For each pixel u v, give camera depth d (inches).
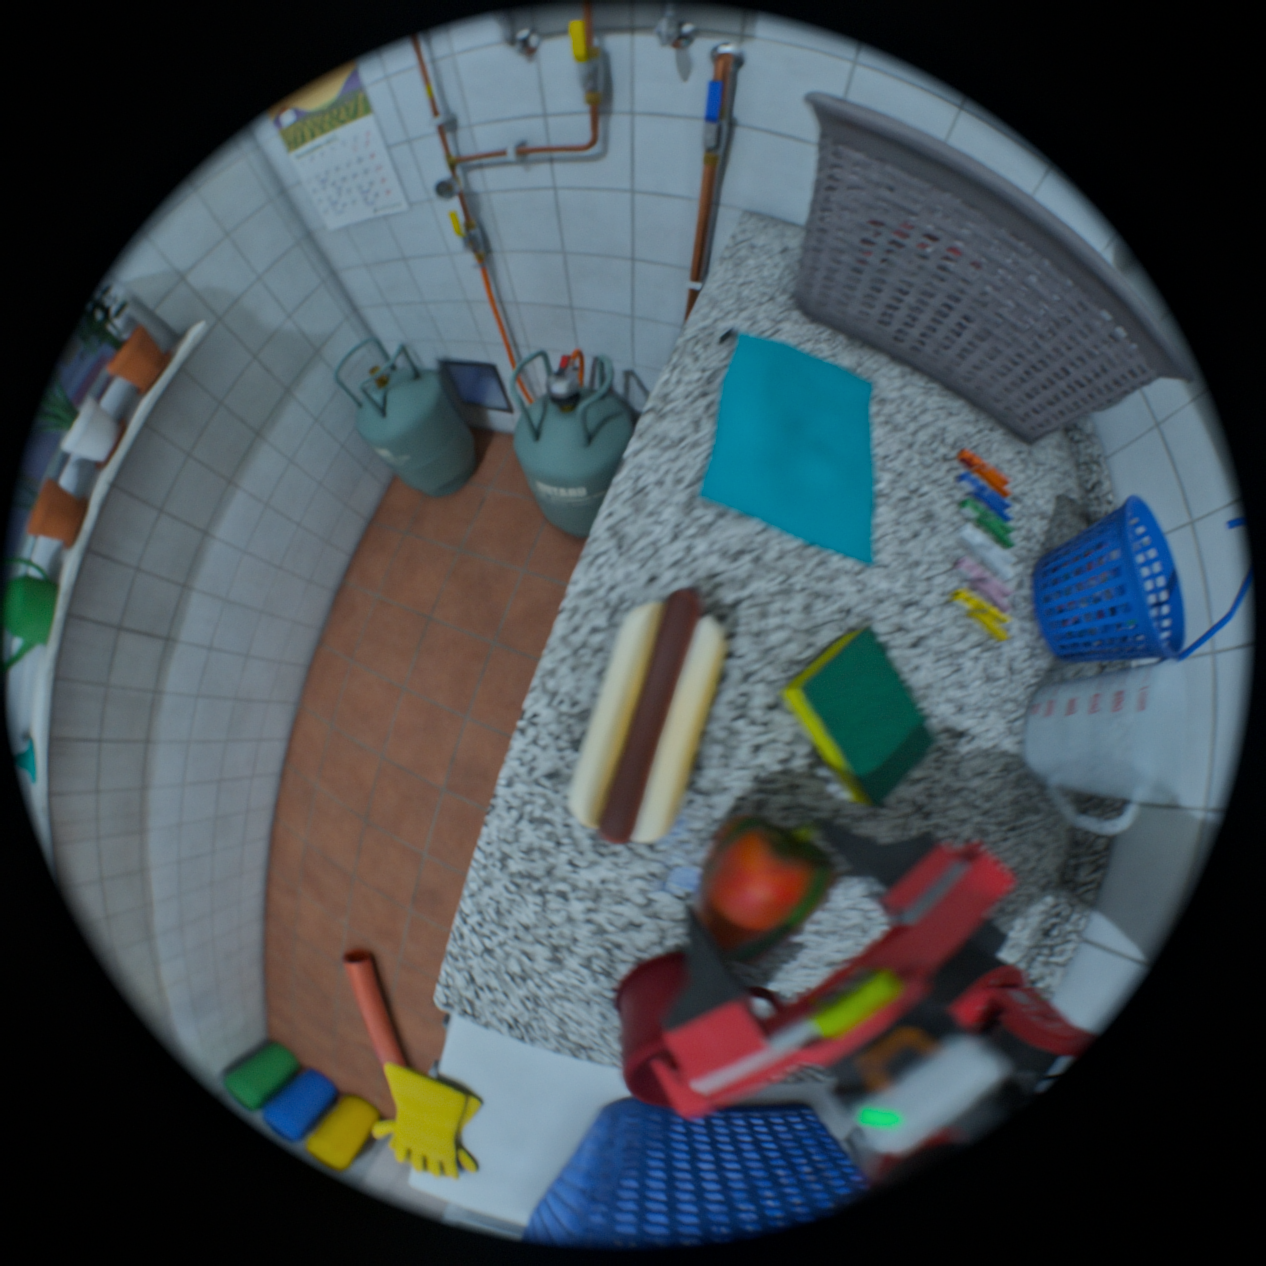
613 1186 3.85
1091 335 5.19
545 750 9.58
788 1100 7.91
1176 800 4.10
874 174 5.43
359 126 9.39
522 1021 7.76
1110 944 4.09
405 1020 34.17
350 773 42.54
